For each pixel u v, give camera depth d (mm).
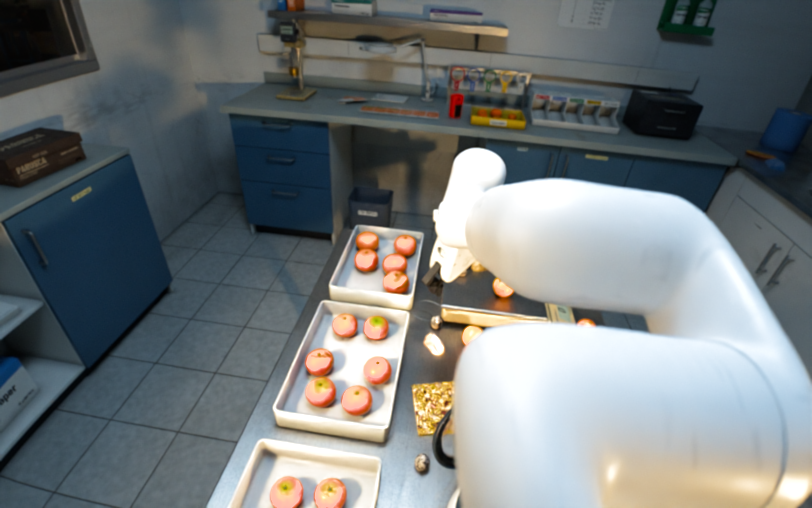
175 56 2595
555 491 135
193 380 1810
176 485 1436
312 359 805
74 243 1589
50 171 1550
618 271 234
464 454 161
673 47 2346
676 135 2243
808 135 2308
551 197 241
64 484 1404
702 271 228
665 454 156
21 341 1682
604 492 156
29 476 1411
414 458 700
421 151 2912
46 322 1580
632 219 235
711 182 2187
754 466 158
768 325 194
